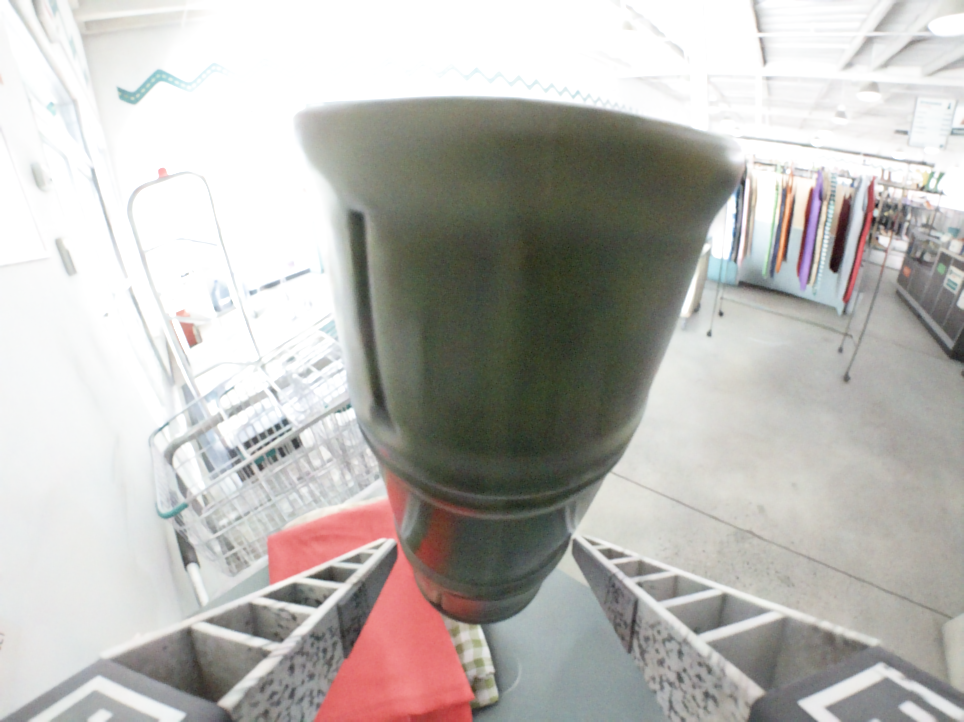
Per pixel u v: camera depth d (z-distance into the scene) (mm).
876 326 2512
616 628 68
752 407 1880
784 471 1429
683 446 1727
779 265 1907
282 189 4945
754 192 2123
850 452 1393
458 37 6032
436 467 53
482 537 69
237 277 4884
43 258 600
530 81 7958
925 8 2394
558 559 102
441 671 287
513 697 277
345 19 4380
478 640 315
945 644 537
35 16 745
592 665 295
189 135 3594
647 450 1749
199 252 4317
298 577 74
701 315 3015
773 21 4481
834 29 4001
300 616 56
